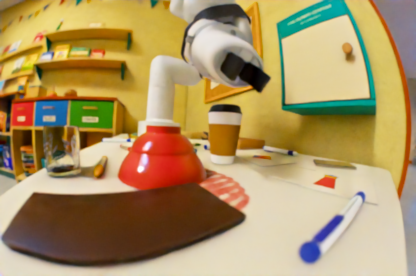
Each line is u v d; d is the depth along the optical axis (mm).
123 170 138
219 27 137
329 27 203
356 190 107
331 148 327
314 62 263
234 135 245
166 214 81
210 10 187
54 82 915
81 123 814
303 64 292
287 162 275
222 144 244
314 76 269
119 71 1257
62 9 705
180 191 118
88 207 68
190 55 164
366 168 192
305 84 293
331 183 141
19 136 560
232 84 142
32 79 729
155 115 364
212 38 119
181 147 157
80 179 119
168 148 147
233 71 108
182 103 1598
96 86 1163
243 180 174
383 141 180
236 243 66
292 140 457
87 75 1101
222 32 135
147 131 164
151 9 1300
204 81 1179
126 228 61
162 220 74
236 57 106
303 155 382
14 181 450
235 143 251
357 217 64
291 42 314
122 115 1245
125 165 140
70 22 851
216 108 243
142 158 138
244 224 84
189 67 403
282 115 499
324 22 210
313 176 176
